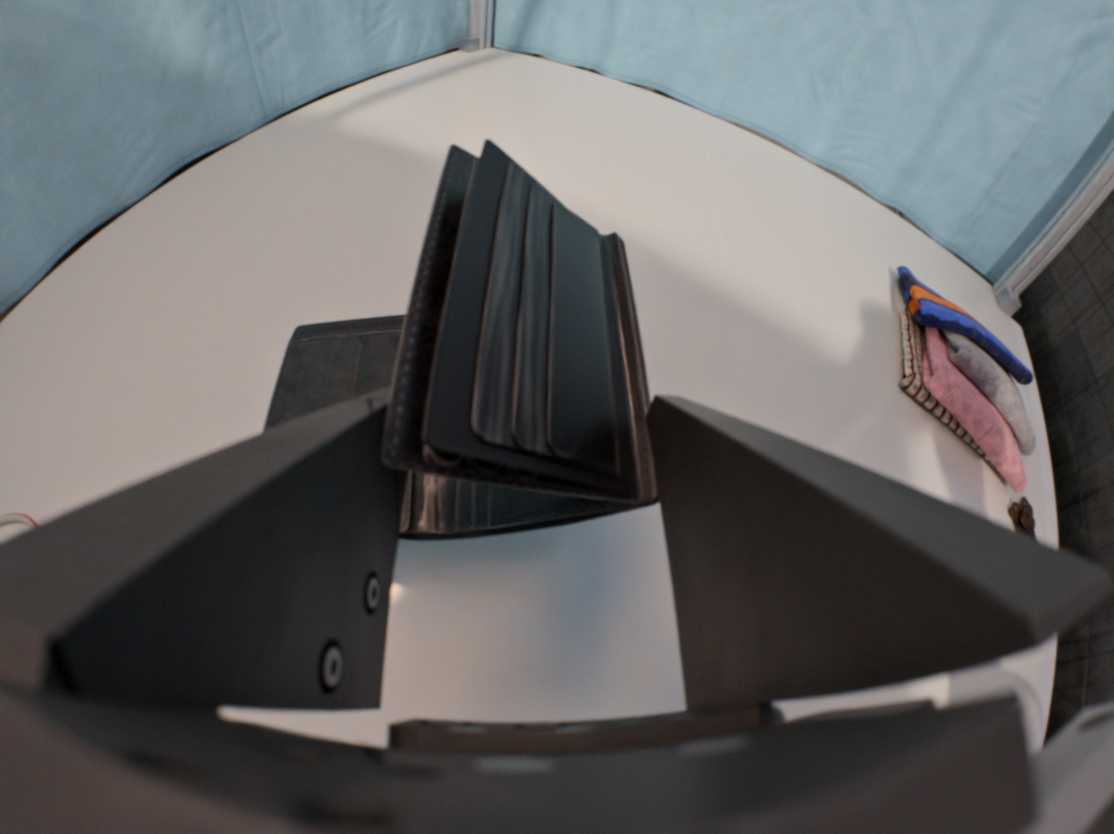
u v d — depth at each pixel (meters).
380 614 0.075
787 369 0.300
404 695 0.170
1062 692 0.644
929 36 0.314
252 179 0.369
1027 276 0.390
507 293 0.096
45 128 0.207
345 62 0.491
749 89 0.513
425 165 0.393
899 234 0.464
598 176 0.409
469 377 0.084
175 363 0.245
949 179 0.422
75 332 0.247
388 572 0.082
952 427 0.285
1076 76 0.205
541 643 0.191
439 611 0.194
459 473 0.086
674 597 0.088
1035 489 0.270
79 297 0.267
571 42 0.590
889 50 0.359
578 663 0.188
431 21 0.554
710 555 0.072
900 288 0.390
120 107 0.269
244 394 0.241
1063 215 0.308
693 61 0.524
